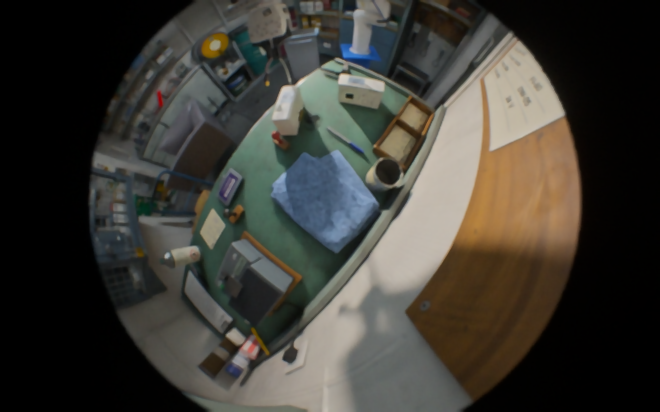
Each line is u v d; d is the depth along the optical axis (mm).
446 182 206
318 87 457
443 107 378
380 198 418
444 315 64
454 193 170
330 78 462
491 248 62
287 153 431
